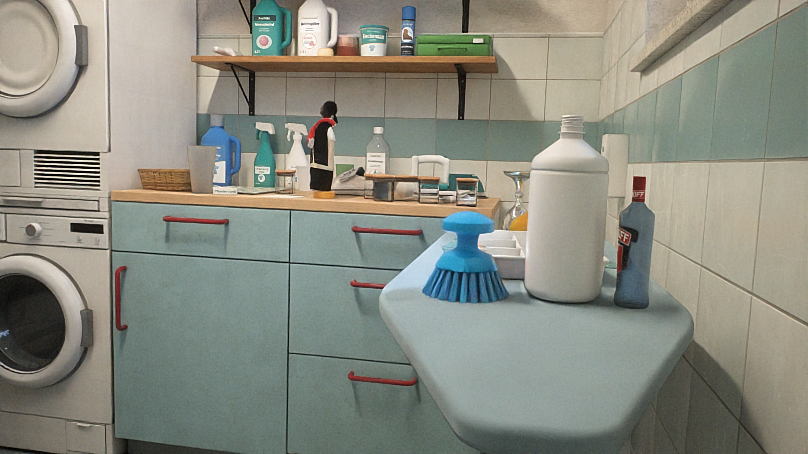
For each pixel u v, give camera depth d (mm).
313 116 2422
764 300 661
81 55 1895
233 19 2450
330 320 1851
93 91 1932
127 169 2049
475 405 418
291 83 2425
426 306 700
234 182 2510
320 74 2400
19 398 2095
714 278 826
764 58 694
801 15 605
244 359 1916
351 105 2388
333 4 2370
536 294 750
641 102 1410
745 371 700
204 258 1908
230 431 1949
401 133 2363
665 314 702
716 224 830
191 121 2428
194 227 1905
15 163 2007
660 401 1083
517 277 879
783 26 647
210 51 2475
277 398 1908
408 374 1821
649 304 751
